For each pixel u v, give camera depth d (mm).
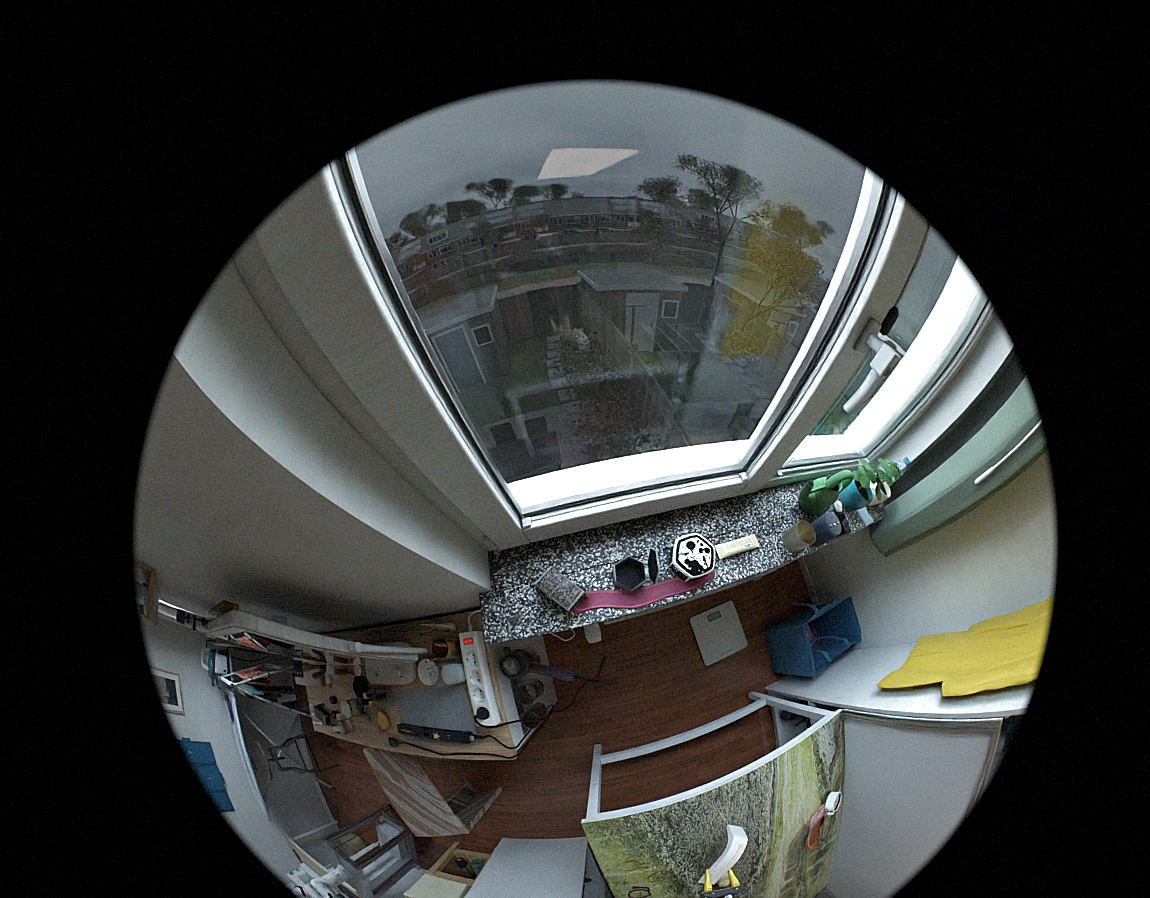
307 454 134
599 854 420
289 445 110
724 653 1287
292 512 150
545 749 1153
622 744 1156
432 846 757
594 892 586
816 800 395
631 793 1030
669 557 592
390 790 613
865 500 525
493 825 919
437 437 249
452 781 1037
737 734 1120
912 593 586
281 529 158
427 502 375
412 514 325
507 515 453
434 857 701
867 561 886
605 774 1087
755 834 389
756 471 514
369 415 197
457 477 323
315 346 95
